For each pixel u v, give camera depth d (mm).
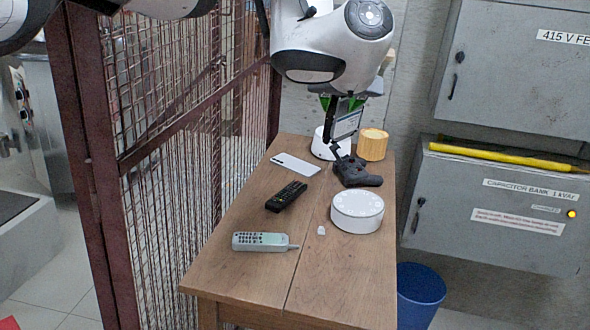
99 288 697
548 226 1327
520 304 1734
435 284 1661
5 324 694
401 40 1365
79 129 556
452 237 1424
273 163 1312
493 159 1307
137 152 653
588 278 1609
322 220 1054
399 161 1561
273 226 1014
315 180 1240
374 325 762
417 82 1415
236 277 845
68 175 2095
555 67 1113
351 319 771
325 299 811
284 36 554
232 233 975
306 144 1470
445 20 1308
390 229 1044
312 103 1533
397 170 1580
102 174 570
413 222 1431
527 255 1391
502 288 1718
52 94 1889
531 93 1157
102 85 505
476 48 1137
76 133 559
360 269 899
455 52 1153
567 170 1269
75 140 564
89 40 481
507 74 1149
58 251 1933
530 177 1267
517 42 1107
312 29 541
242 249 916
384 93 1457
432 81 1386
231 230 985
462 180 1321
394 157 1439
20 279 1722
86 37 480
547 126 1188
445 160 1303
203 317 882
